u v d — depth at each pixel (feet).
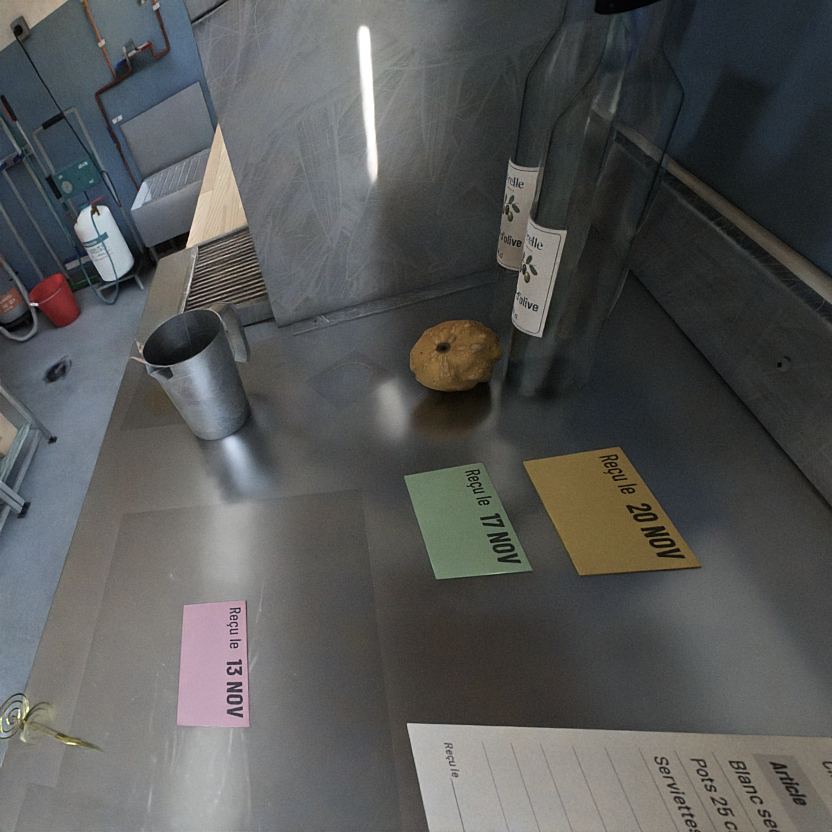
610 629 0.896
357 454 1.395
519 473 1.151
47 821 1.148
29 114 8.410
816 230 0.868
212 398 1.527
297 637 1.149
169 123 8.145
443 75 1.219
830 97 0.812
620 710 0.824
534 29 1.125
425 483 1.238
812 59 0.833
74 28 7.324
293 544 1.308
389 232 1.564
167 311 2.474
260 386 1.777
